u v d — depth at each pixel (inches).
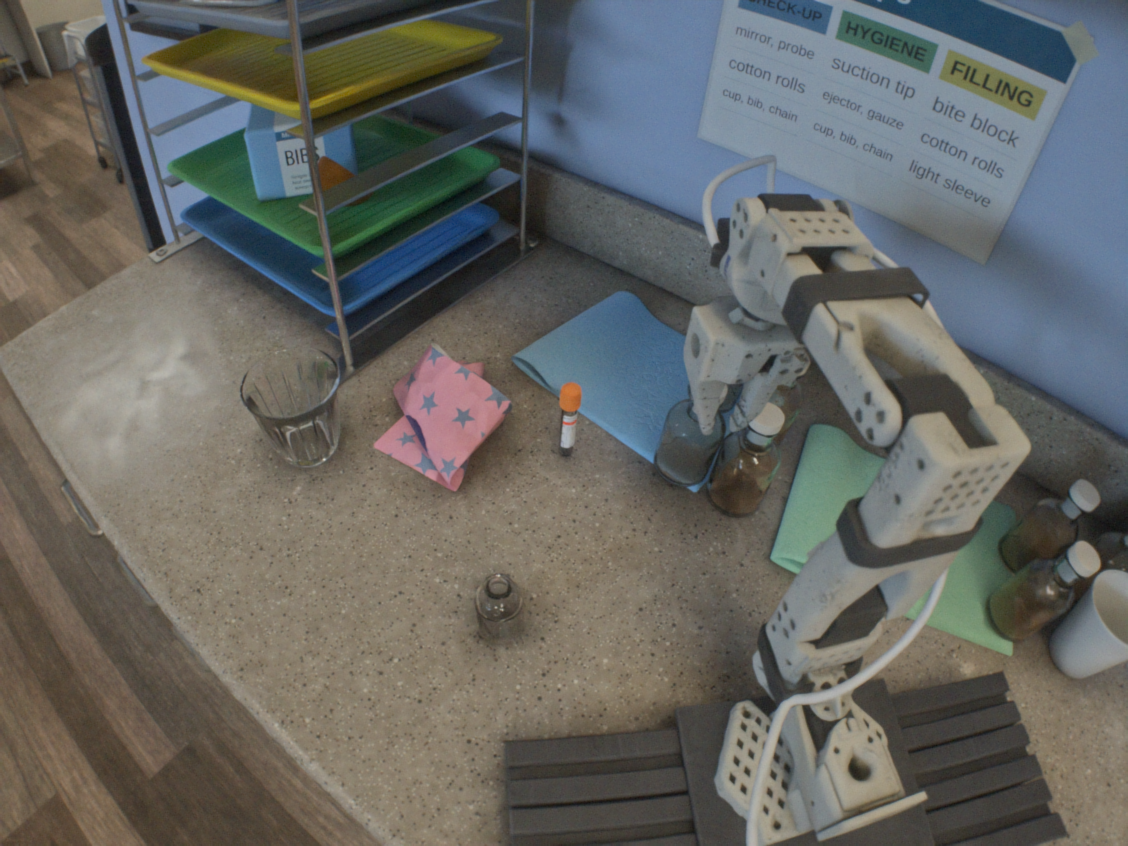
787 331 14.95
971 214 20.45
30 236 96.54
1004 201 19.43
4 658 47.77
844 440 23.65
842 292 11.06
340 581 19.22
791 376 15.63
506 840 14.56
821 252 12.34
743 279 13.78
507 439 23.52
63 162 117.44
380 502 21.32
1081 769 15.59
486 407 21.78
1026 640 18.69
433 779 15.49
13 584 52.99
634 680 17.74
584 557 20.41
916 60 18.65
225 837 41.30
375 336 26.72
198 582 18.67
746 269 13.71
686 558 20.58
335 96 19.23
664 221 27.95
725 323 14.98
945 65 18.15
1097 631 16.05
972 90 18.06
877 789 11.50
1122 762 15.67
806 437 24.45
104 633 51.33
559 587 19.64
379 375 25.35
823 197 23.78
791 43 20.93
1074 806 14.86
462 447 21.27
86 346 25.63
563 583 19.75
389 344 26.43
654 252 29.24
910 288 11.16
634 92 26.01
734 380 15.31
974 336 22.91
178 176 26.90
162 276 29.30
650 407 24.93
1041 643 18.59
